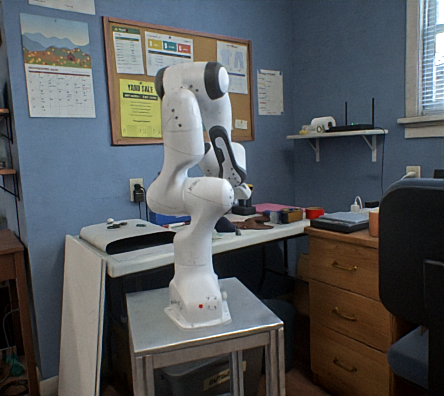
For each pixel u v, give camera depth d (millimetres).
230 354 1381
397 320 1403
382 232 1063
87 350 1375
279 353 1008
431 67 1803
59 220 1725
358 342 1497
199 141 1017
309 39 2364
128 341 1924
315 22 2313
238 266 2360
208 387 1489
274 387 1014
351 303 1505
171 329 990
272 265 2531
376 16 1988
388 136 2003
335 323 1583
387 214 1038
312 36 2343
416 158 1894
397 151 1971
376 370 1443
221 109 1185
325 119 2177
